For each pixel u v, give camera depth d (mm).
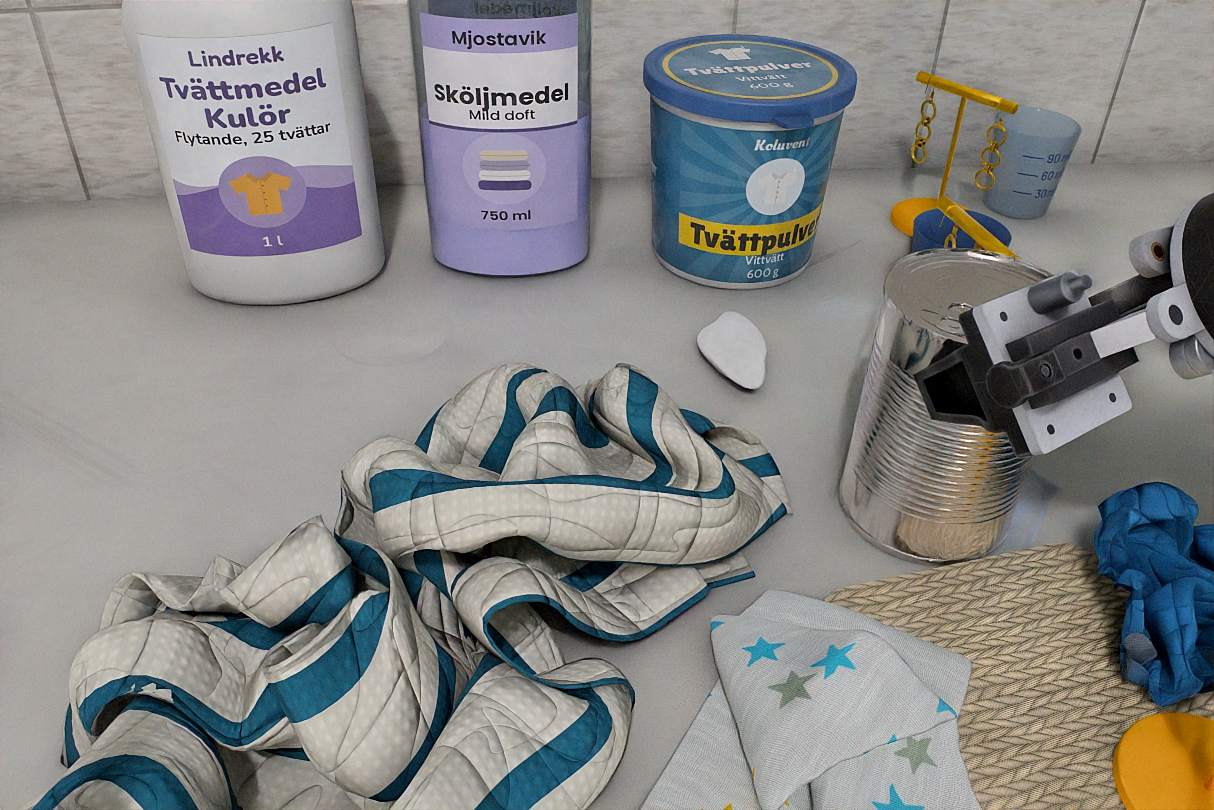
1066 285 272
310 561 305
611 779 328
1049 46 690
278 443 464
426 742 294
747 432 448
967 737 338
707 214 556
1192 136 749
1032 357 262
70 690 293
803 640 346
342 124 517
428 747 294
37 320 546
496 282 587
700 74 541
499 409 432
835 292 586
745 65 556
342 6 490
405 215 656
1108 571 378
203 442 464
